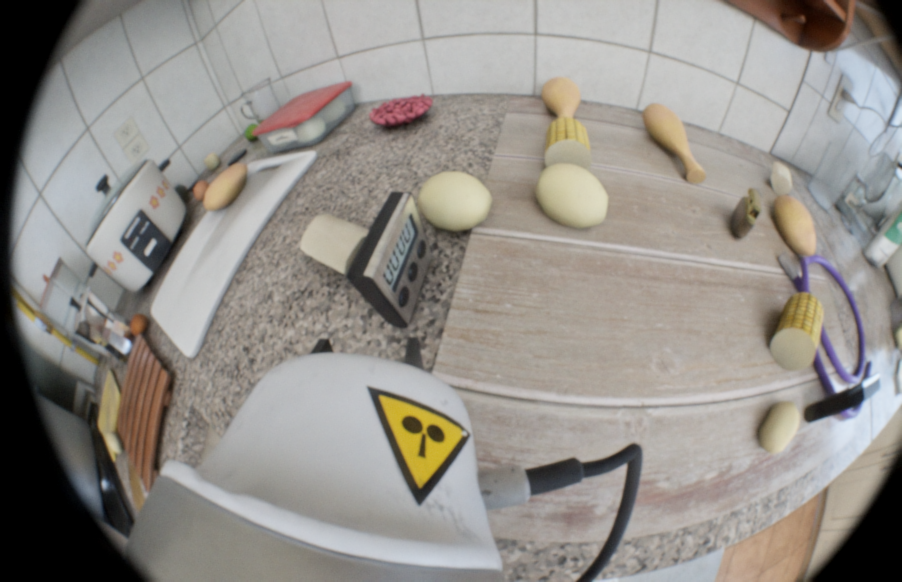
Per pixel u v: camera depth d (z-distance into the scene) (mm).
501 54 387
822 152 229
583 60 361
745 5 144
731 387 124
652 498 94
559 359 163
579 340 170
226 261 238
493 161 300
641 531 80
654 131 297
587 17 297
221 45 348
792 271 155
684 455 106
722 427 108
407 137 364
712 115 344
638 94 377
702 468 95
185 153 411
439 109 418
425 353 177
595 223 212
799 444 64
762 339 137
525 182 272
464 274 210
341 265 194
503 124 356
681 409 126
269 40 368
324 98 384
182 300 205
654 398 136
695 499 82
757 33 174
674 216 230
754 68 227
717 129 360
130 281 188
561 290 195
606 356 160
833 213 210
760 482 65
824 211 216
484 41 372
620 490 103
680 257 200
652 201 244
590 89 401
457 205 206
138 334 160
